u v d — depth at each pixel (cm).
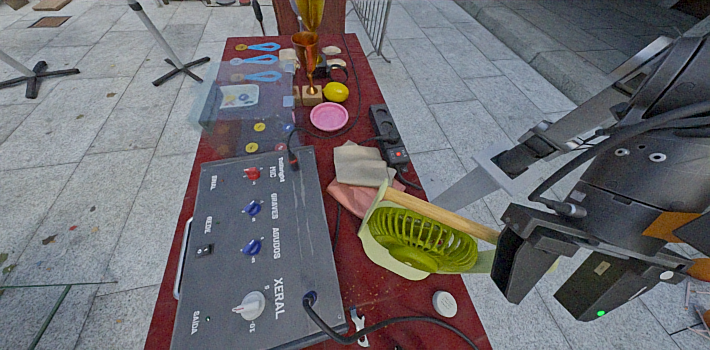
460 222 21.5
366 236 44.0
